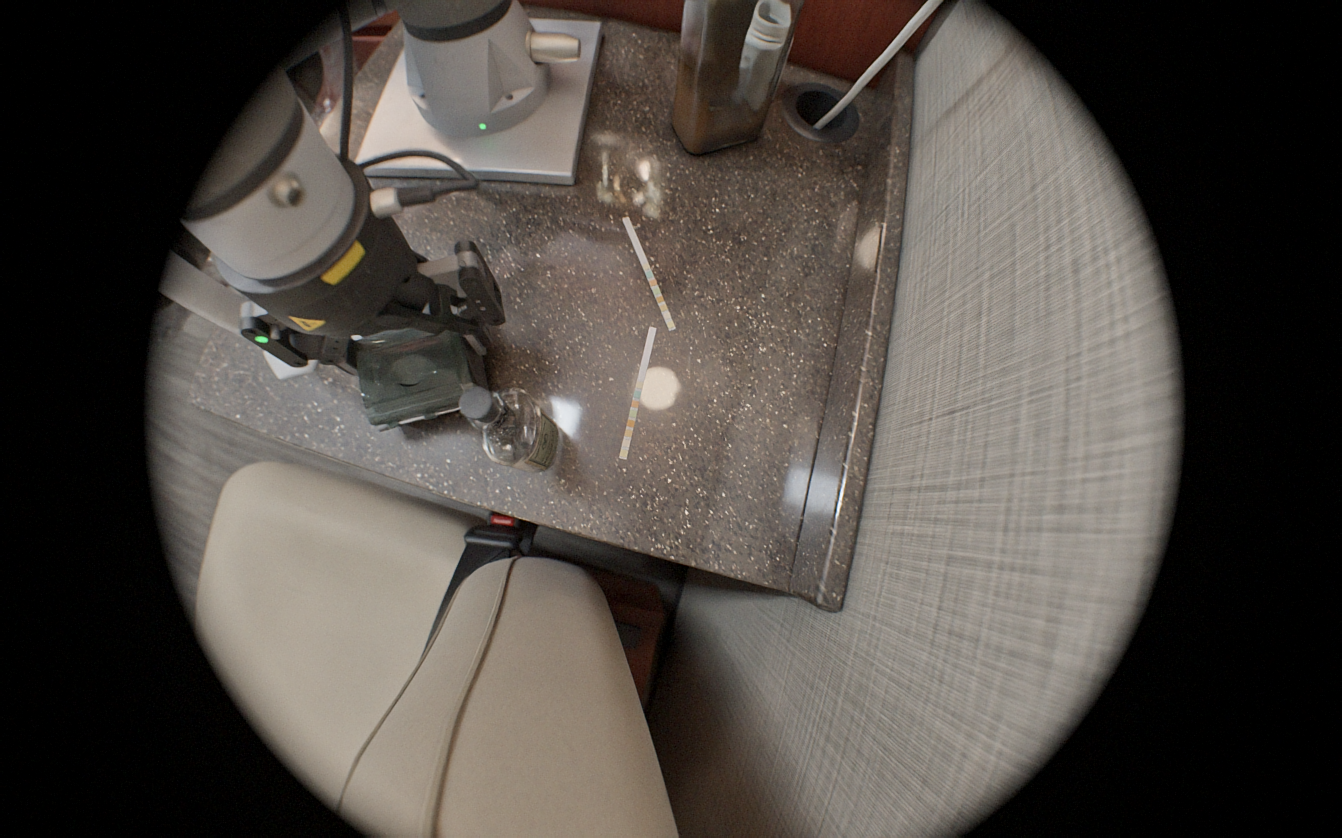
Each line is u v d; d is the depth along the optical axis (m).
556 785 0.134
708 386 0.352
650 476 0.334
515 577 0.367
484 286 0.244
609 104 0.403
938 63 0.325
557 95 0.385
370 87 0.396
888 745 0.188
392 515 0.550
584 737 0.163
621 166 0.389
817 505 0.312
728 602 0.548
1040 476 0.154
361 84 0.396
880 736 0.196
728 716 0.418
